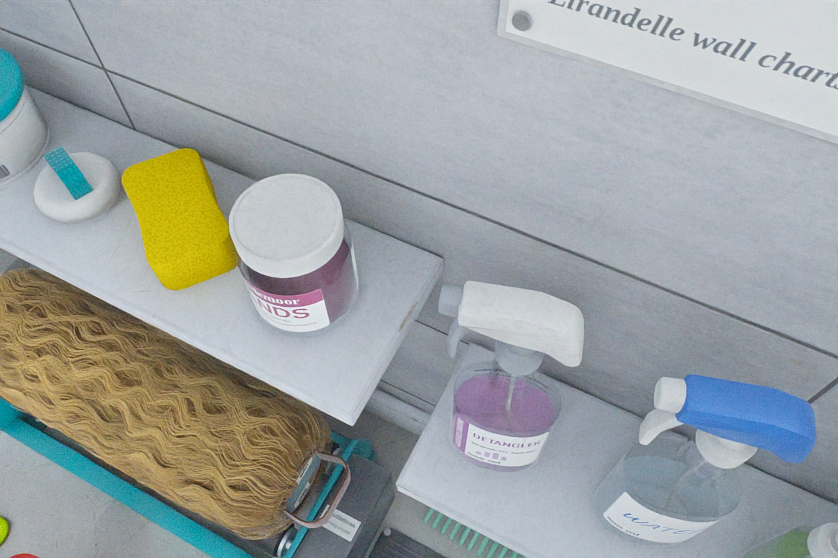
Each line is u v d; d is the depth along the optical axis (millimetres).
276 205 445
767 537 538
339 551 707
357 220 563
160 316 515
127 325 739
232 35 449
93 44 542
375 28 384
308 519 727
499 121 395
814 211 340
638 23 298
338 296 483
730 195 357
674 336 480
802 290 386
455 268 549
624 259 440
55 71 609
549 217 442
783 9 264
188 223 512
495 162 425
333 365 492
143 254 546
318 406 487
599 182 396
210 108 534
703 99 313
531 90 366
